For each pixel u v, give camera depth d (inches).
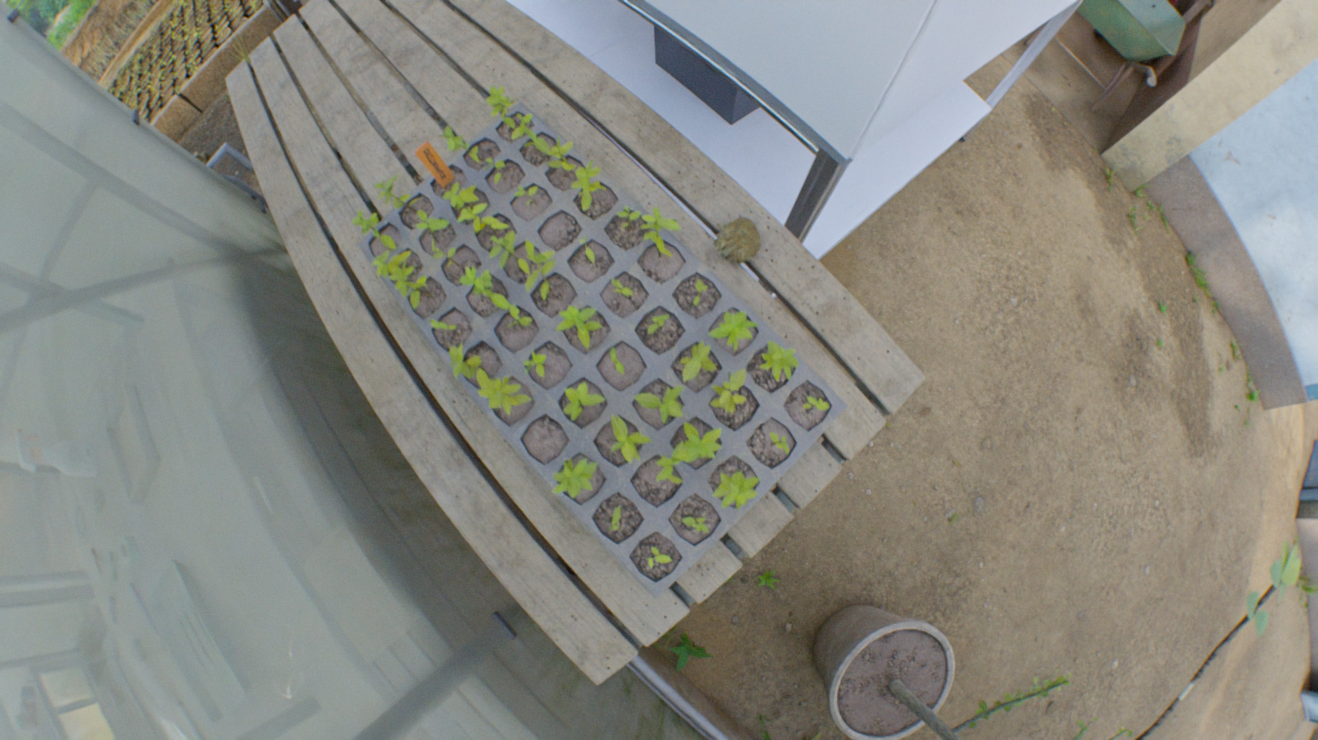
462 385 18.49
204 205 26.78
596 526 17.64
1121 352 54.70
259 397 22.71
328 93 23.63
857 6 12.96
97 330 11.43
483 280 17.04
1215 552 48.74
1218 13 34.01
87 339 10.58
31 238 7.47
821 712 46.97
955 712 46.45
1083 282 56.42
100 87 14.04
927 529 50.75
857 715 36.33
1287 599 44.99
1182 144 43.99
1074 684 46.21
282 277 35.31
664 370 18.65
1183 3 58.18
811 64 17.03
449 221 19.72
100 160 13.95
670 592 19.06
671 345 18.98
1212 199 46.92
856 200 47.49
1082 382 53.85
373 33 24.56
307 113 23.39
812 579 49.80
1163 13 45.74
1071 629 47.81
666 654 48.31
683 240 21.65
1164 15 45.84
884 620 40.37
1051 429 52.73
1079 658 46.98
